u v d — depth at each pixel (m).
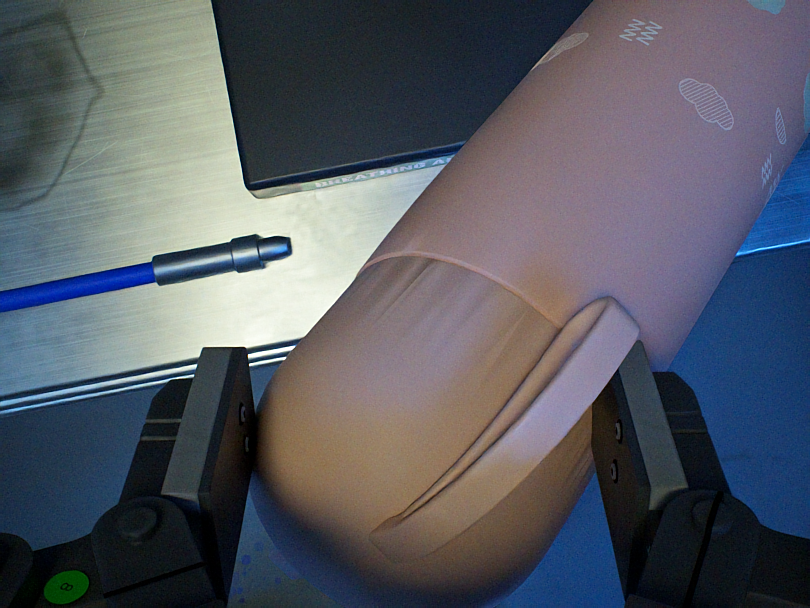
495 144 0.207
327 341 0.179
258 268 0.501
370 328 0.177
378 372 0.170
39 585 0.135
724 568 0.130
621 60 0.217
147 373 0.532
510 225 0.188
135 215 0.514
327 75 0.487
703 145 0.209
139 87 0.518
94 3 0.522
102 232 0.513
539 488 0.172
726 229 0.212
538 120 0.208
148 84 0.518
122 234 0.513
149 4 0.521
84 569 0.138
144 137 0.516
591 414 0.182
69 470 1.399
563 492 0.178
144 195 0.514
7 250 0.513
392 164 0.487
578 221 0.190
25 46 0.520
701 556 0.131
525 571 0.177
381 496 0.163
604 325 0.160
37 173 0.516
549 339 0.178
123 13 0.521
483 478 0.153
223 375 0.166
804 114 0.238
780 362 1.399
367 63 0.487
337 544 0.169
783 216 0.510
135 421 1.403
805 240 0.509
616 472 0.159
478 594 0.172
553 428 0.154
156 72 0.519
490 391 0.170
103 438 1.402
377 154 0.484
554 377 0.156
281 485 0.172
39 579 0.136
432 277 0.183
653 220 0.196
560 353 0.168
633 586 0.153
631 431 0.153
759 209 0.229
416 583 0.168
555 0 0.488
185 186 0.514
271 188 0.489
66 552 0.141
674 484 0.144
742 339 1.402
